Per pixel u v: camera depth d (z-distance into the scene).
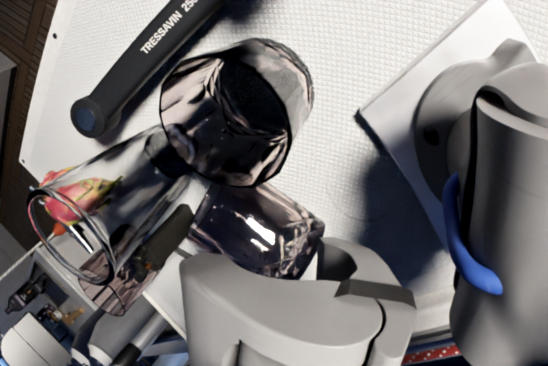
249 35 0.178
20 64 1.590
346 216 0.218
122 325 0.965
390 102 0.127
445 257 0.155
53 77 0.345
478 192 0.057
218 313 0.117
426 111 0.105
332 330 0.080
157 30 0.191
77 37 0.280
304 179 0.230
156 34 0.194
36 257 1.553
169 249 0.333
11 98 1.873
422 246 0.171
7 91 1.774
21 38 1.428
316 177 0.220
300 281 0.111
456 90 0.079
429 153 0.115
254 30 0.173
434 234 0.156
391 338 0.067
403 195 0.165
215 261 0.155
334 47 0.141
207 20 0.190
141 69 0.223
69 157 0.439
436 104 0.096
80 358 1.182
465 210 0.085
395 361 0.060
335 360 0.075
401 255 0.192
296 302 0.099
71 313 1.782
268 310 0.100
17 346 1.441
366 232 0.210
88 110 0.276
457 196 0.088
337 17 0.124
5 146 2.367
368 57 0.127
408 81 0.109
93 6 0.239
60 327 2.210
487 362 0.059
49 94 0.372
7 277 3.523
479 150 0.051
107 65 0.286
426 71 0.095
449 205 0.086
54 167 0.482
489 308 0.056
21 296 1.868
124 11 0.227
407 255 0.187
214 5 0.156
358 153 0.178
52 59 0.326
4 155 2.479
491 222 0.051
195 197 0.336
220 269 0.140
